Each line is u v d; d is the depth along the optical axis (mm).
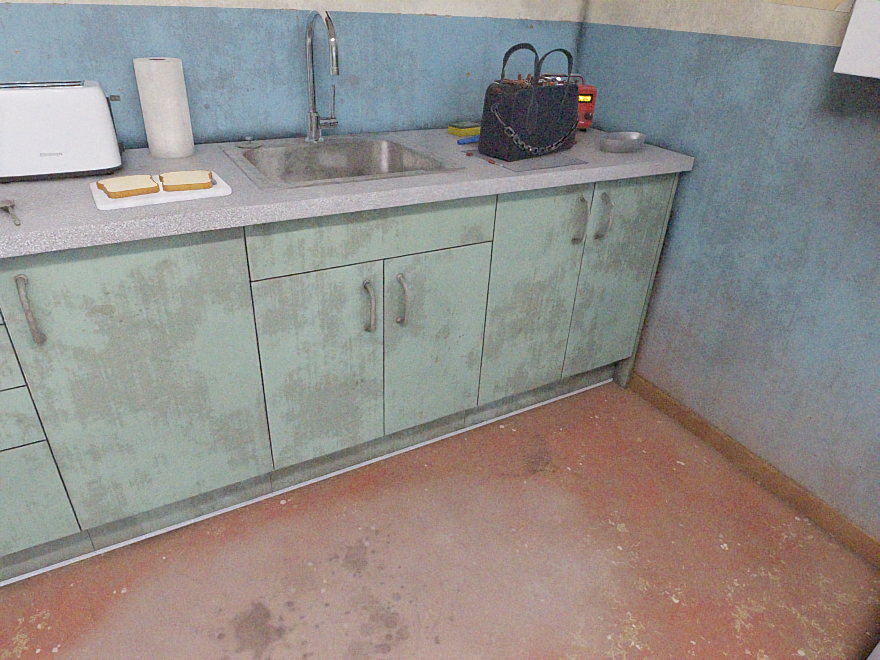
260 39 1600
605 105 2088
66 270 1100
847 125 1422
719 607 1441
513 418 2070
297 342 1430
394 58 1812
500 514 1678
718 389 1921
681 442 1998
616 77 2018
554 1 2000
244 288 1298
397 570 1495
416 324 1594
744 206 1707
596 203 1733
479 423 2017
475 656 1305
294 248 1316
